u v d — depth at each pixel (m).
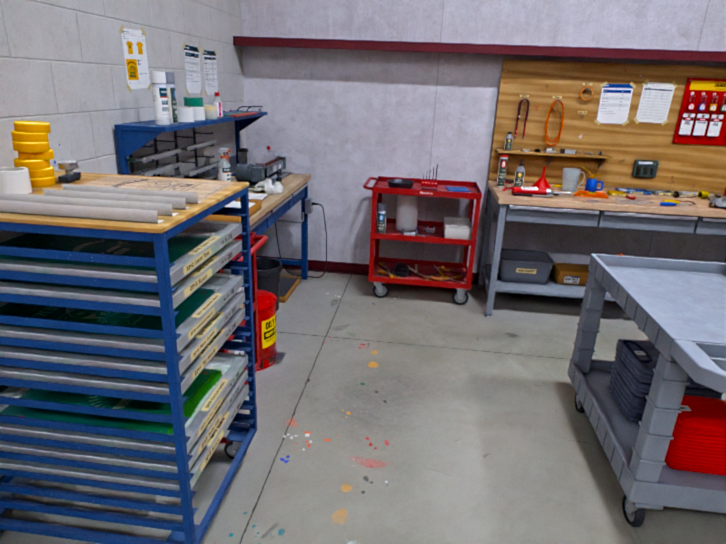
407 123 4.060
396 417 2.581
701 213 3.308
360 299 3.980
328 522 1.948
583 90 3.767
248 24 3.961
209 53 3.439
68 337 1.454
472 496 2.100
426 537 1.900
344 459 2.278
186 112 2.692
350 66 3.971
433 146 4.094
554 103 3.764
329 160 4.236
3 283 1.445
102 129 2.366
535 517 2.009
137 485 1.608
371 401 2.703
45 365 1.486
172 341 1.375
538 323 3.692
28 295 1.413
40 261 1.530
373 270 4.151
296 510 1.997
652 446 1.784
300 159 4.264
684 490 1.822
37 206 1.331
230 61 3.811
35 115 1.954
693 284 2.284
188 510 1.573
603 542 1.909
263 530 1.902
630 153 3.871
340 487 2.119
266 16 3.926
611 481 2.212
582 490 2.155
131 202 1.381
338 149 4.197
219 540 1.853
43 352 1.502
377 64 3.942
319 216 4.409
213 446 1.783
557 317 3.803
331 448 2.343
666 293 2.167
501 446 2.402
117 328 1.411
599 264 2.353
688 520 2.024
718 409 1.995
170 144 3.009
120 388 1.493
